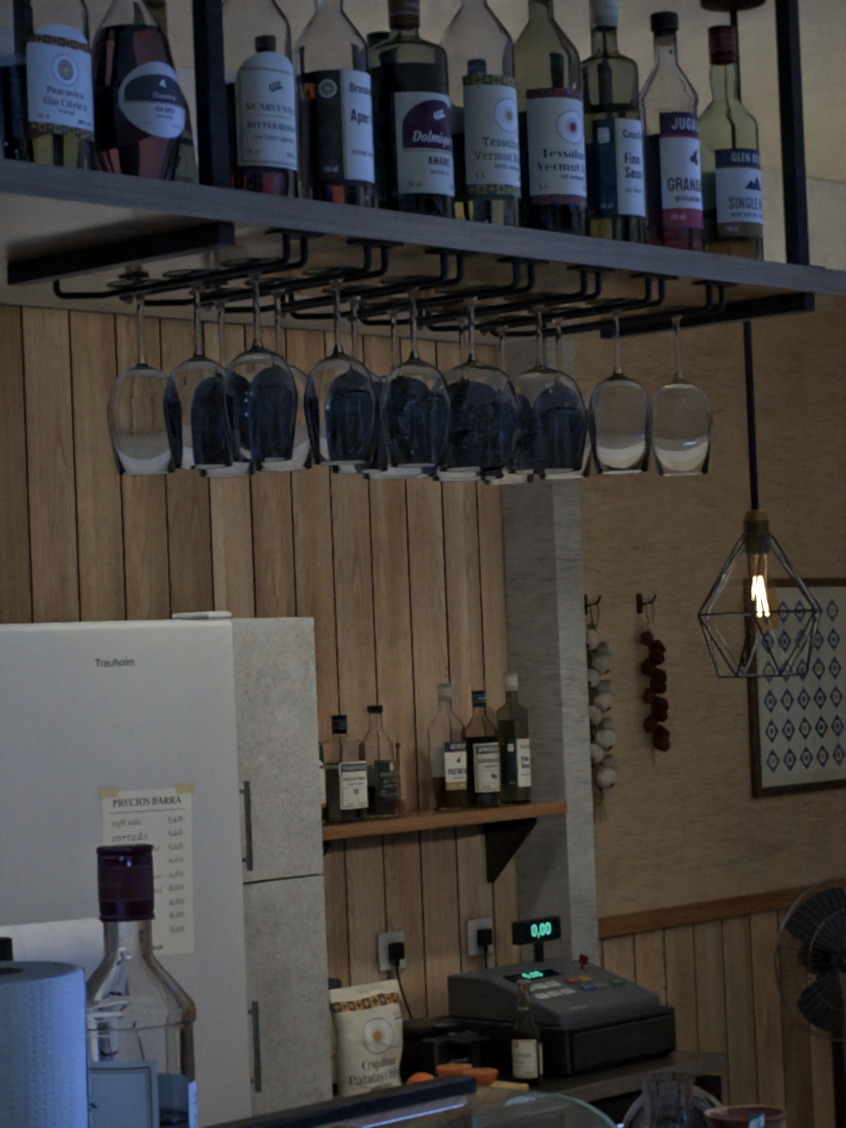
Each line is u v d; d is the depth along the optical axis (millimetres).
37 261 2792
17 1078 1404
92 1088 1573
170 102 2570
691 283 3197
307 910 5210
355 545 6103
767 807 7208
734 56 3300
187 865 4875
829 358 7528
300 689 5226
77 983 1442
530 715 6423
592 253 3003
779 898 7197
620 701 6774
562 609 6376
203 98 2619
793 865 7282
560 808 6288
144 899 1595
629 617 6817
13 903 4583
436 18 3987
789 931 6896
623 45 4218
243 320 5819
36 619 5421
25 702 4623
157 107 2559
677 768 6930
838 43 4267
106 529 5567
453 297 2997
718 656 7082
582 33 4124
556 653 6368
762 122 4896
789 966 6842
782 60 3347
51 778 4657
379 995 5345
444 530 6327
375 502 6159
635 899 6778
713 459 7109
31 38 2474
